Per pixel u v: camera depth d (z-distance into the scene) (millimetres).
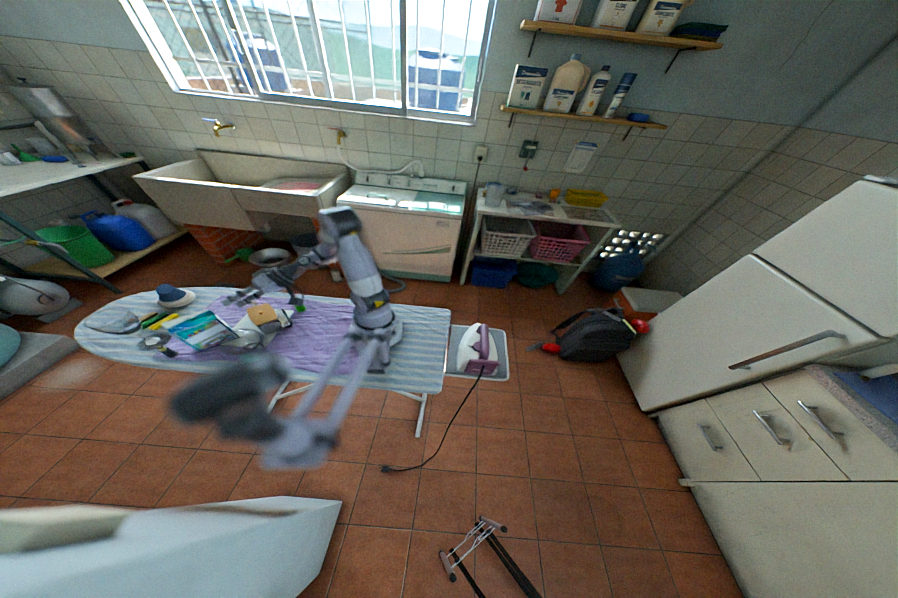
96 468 1128
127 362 669
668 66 1358
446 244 1927
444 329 846
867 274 788
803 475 869
